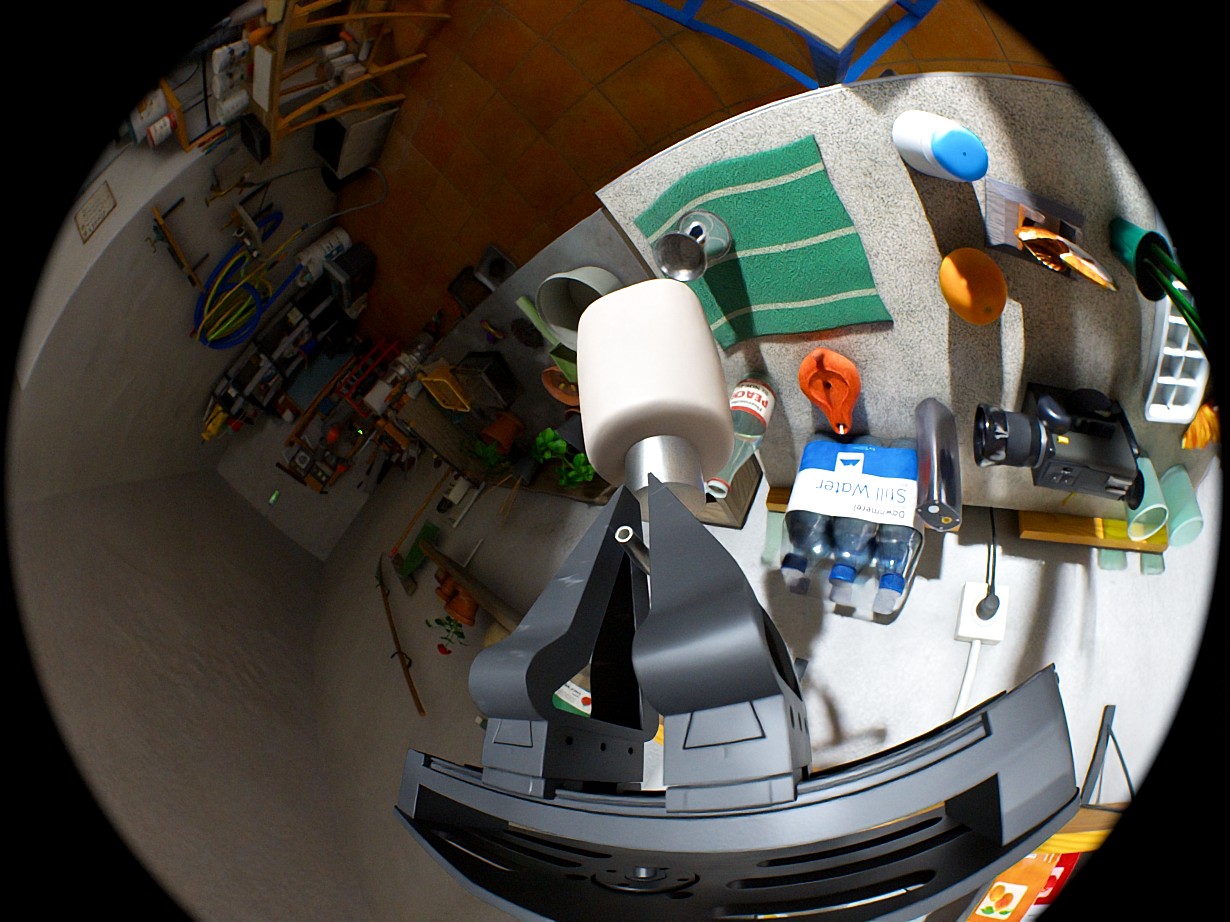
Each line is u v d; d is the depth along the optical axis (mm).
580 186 1045
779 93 434
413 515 2099
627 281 456
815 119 134
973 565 323
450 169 1106
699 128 663
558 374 749
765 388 415
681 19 249
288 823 398
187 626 727
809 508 388
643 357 139
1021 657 186
